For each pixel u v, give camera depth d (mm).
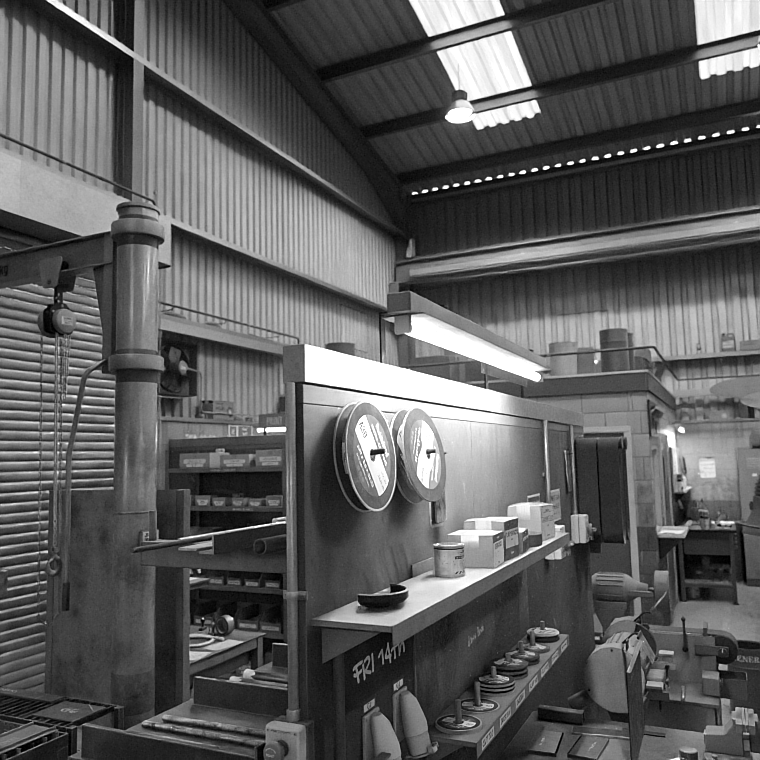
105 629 3698
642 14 8907
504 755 2300
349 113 11081
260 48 9104
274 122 9284
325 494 1424
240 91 8671
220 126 8230
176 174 7505
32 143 5946
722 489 10390
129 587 3317
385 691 1602
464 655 2060
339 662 1361
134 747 1506
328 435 1451
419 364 8266
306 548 1348
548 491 3091
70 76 6353
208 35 8155
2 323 5257
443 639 1923
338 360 1499
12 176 5011
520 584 2639
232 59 8584
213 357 7870
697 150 11106
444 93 10499
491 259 11426
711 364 10775
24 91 5886
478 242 12567
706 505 10463
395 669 1655
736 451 10353
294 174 9638
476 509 2263
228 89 8434
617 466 3647
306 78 9921
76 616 3792
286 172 9517
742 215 10072
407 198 12917
